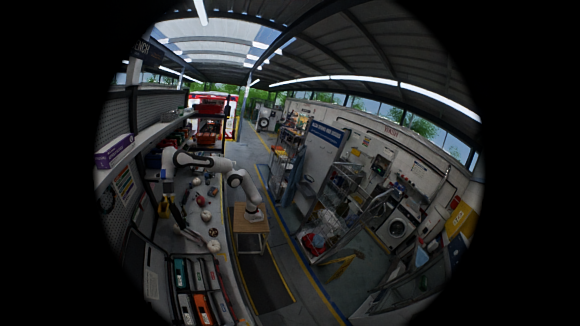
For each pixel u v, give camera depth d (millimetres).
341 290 1071
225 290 408
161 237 473
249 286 980
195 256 464
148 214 466
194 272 420
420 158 1691
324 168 1537
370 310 475
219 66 3758
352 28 753
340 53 1613
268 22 992
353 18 525
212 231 764
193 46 1484
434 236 864
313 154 1730
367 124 3026
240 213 1223
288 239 1842
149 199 525
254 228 1115
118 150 132
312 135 1748
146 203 445
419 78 823
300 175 1900
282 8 674
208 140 1949
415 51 426
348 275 1318
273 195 2570
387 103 2371
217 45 1825
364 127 3128
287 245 1733
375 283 1089
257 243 1619
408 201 1678
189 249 551
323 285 1164
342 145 1274
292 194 2113
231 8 555
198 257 482
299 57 2435
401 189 2017
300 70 3556
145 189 481
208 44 1635
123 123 187
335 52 1649
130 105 202
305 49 1907
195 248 586
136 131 319
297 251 1667
